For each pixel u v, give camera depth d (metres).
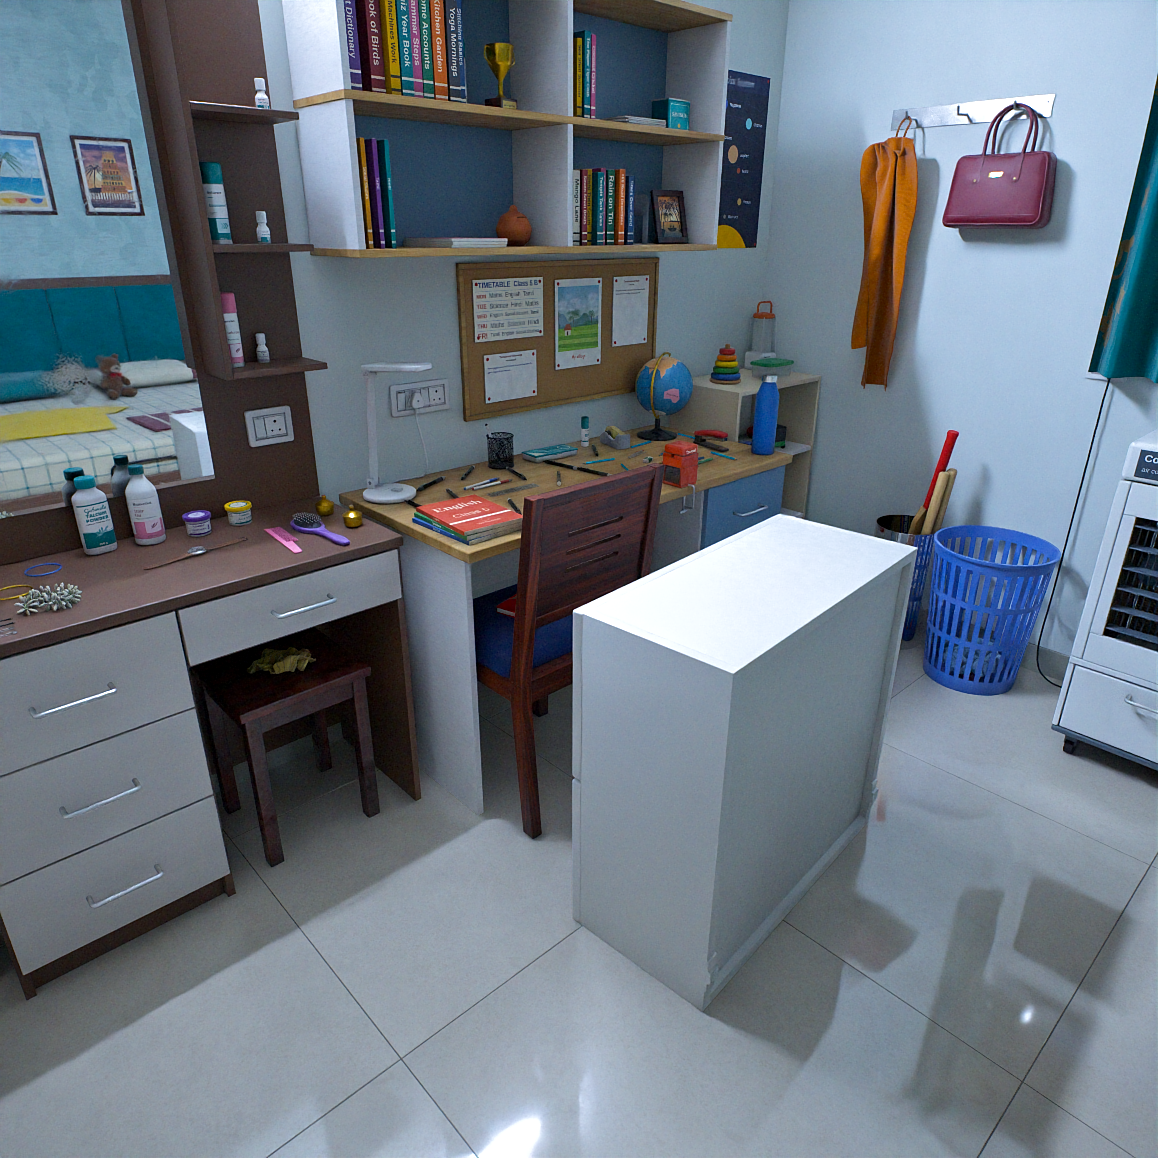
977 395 2.739
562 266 2.494
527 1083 1.462
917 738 2.458
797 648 1.507
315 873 1.934
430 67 1.842
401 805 2.163
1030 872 1.947
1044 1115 1.412
